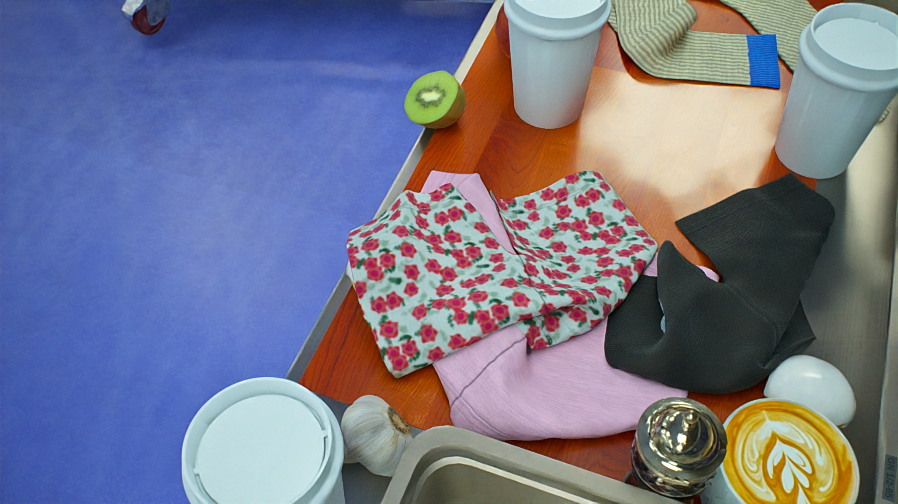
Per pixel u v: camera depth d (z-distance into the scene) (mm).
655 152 746
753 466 497
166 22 2322
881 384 604
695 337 604
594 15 667
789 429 512
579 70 710
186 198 1926
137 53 2244
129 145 2035
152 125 2075
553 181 728
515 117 777
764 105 779
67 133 2066
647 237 678
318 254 1818
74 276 1799
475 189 687
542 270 635
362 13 2322
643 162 739
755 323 611
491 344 592
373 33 2268
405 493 499
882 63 633
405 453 513
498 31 791
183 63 2214
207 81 2168
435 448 515
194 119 2084
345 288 667
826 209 687
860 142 689
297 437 462
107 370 1657
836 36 653
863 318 638
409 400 605
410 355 599
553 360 614
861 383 605
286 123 2066
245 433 464
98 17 2345
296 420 468
